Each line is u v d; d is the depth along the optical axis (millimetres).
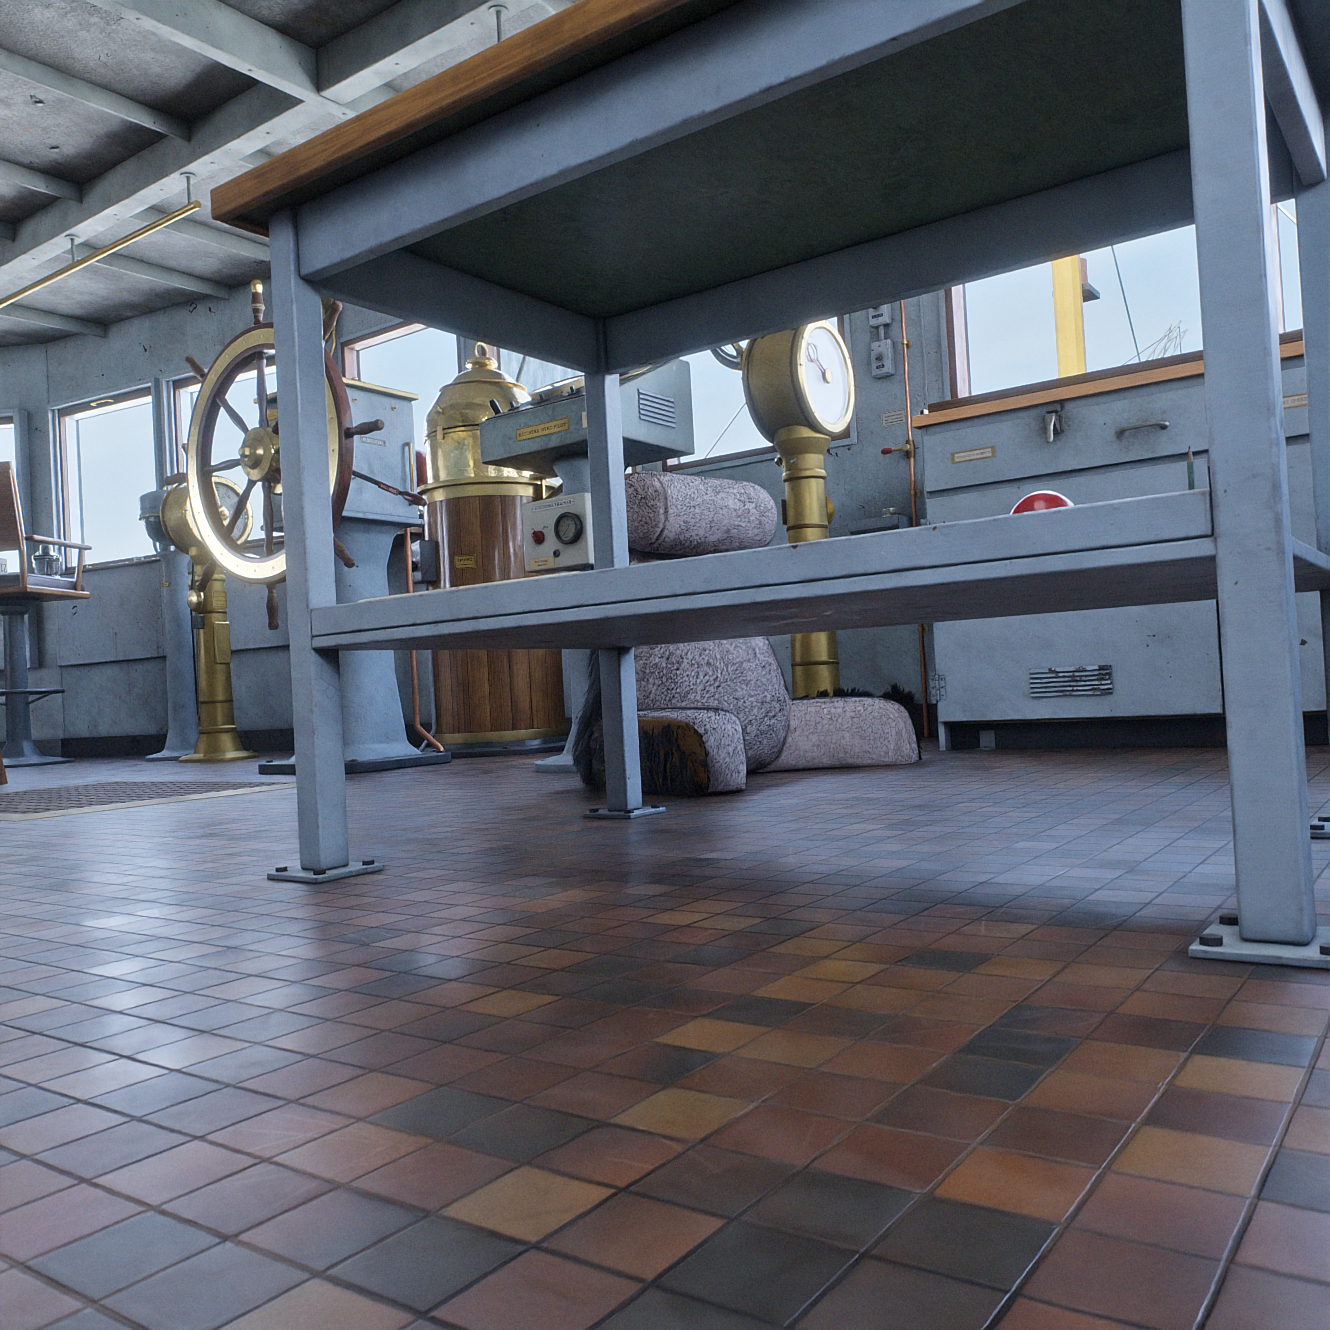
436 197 1278
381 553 3775
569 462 3131
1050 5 1082
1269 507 794
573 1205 469
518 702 4137
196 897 1307
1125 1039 638
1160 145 1388
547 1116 569
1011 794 1914
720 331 1786
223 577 5030
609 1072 630
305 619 1410
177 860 1648
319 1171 517
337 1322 390
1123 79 1226
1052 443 2871
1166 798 1740
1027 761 2571
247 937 1060
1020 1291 386
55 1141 572
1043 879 1132
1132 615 2768
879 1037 665
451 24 3432
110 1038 751
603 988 809
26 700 5660
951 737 3100
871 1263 410
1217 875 1103
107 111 4099
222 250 5389
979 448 2978
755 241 1620
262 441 3518
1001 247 1527
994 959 830
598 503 1921
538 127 1189
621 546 1923
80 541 6543
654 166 1370
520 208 1467
